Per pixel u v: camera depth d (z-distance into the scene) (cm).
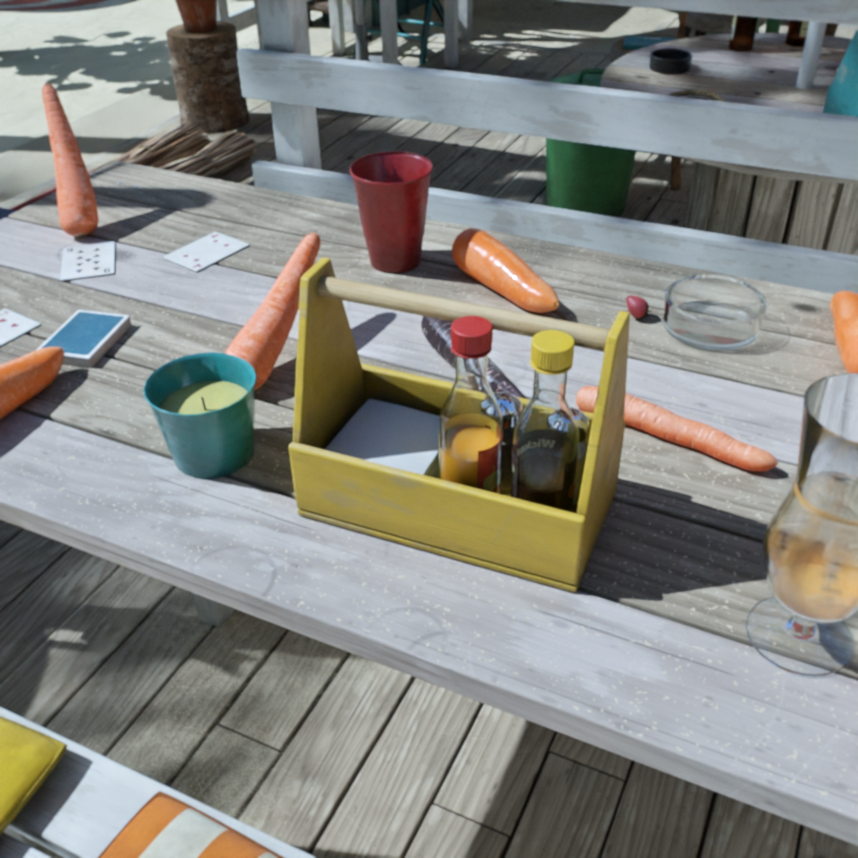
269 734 169.3
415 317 104.5
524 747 166.0
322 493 76.0
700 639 67.7
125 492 81.9
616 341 62.7
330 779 161.9
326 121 423.4
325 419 78.1
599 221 151.0
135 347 100.7
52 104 120.2
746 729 61.7
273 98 163.2
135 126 425.1
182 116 414.8
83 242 121.3
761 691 64.0
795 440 85.6
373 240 110.1
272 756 165.8
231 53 401.9
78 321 102.7
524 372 95.4
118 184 136.2
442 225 123.0
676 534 76.2
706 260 147.2
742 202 226.1
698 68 239.0
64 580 200.8
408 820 155.6
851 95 196.1
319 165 176.1
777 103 216.8
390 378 82.5
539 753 165.0
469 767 163.1
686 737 61.3
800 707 62.9
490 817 155.7
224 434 80.1
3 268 115.9
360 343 100.4
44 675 180.9
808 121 129.8
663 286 108.8
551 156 326.5
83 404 92.5
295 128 167.7
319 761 164.8
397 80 151.7
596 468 66.5
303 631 71.9
